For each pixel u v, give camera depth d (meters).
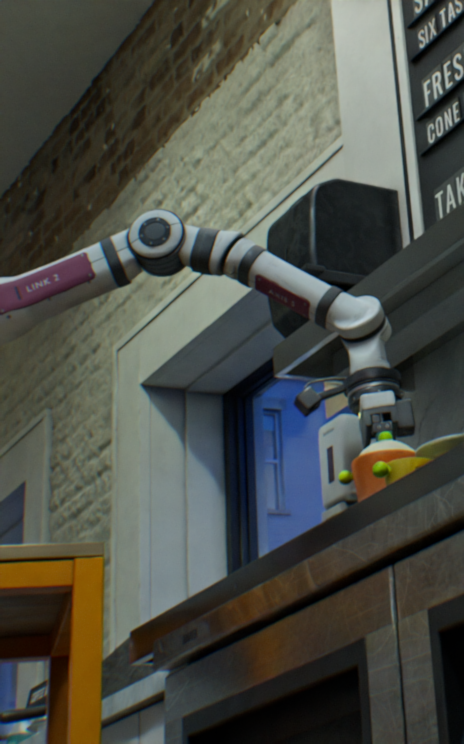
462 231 2.291
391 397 1.774
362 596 1.351
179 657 1.620
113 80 5.216
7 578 1.592
